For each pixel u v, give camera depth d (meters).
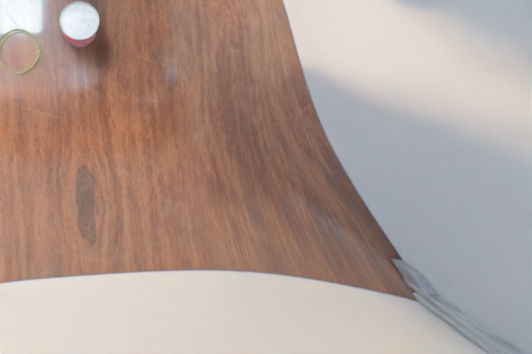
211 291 0.368
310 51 0.506
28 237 0.415
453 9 0.330
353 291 0.395
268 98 0.508
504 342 0.355
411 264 0.409
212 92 0.520
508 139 0.317
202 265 0.399
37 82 0.534
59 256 0.404
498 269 0.346
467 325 0.367
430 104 0.354
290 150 0.465
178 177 0.456
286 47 0.550
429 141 0.361
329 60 0.462
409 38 0.361
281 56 0.542
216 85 0.525
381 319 0.369
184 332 0.324
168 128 0.496
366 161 0.423
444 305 0.384
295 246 0.412
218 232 0.416
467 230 0.356
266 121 0.489
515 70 0.307
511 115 0.313
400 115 0.379
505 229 0.334
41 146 0.486
